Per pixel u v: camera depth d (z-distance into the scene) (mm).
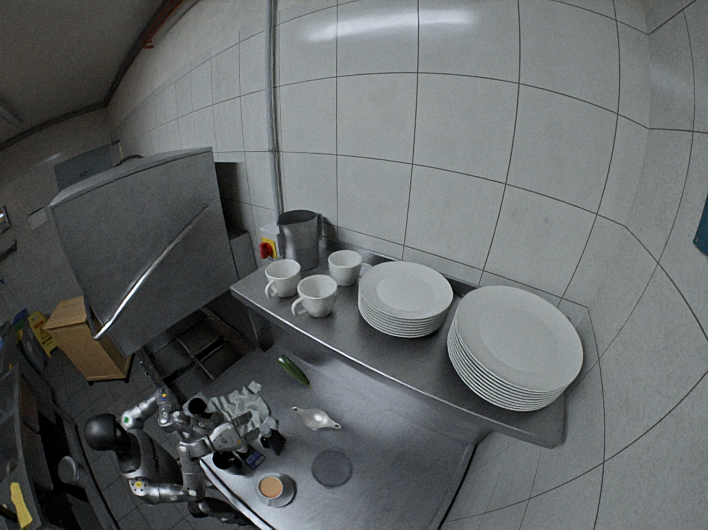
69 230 400
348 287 612
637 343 194
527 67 289
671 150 135
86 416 1262
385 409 957
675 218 143
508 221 452
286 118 635
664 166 160
